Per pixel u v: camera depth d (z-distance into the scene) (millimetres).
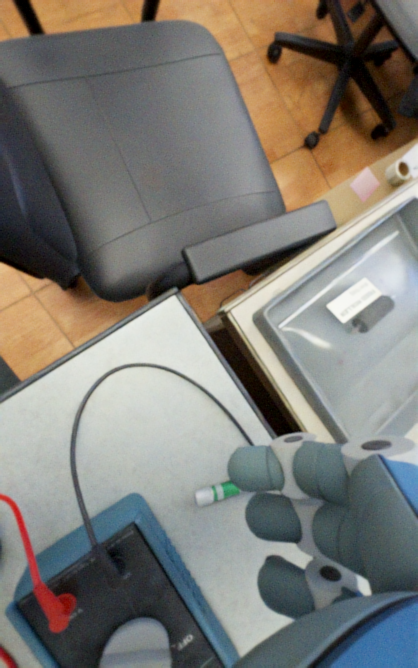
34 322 911
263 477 141
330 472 116
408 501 71
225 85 643
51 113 537
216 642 203
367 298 326
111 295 583
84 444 221
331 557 133
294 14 1209
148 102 581
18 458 208
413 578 51
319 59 1139
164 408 239
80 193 550
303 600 138
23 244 305
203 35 634
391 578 54
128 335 232
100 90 558
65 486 217
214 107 626
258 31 1159
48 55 540
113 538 187
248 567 257
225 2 1120
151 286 416
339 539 127
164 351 240
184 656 198
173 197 594
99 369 225
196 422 246
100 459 224
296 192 1195
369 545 67
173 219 595
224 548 251
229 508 253
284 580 144
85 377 222
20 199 300
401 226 376
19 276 902
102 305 970
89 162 551
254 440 261
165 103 591
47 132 537
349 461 107
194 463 245
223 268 382
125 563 187
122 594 187
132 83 574
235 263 388
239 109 654
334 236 351
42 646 174
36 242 330
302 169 1206
